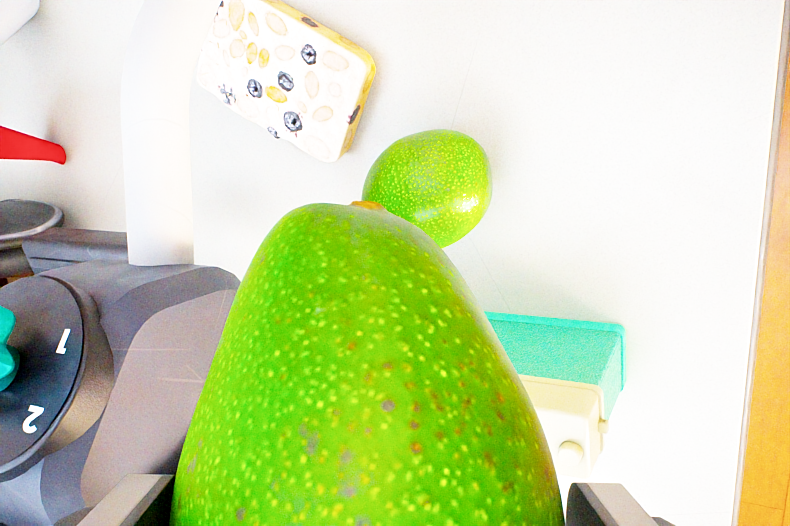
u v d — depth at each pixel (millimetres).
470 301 107
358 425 86
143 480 103
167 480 103
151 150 268
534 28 325
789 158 982
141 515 91
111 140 484
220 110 429
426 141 332
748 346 357
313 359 92
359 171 407
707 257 343
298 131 394
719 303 352
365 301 97
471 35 339
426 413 88
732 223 330
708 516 421
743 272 339
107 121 476
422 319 97
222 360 101
